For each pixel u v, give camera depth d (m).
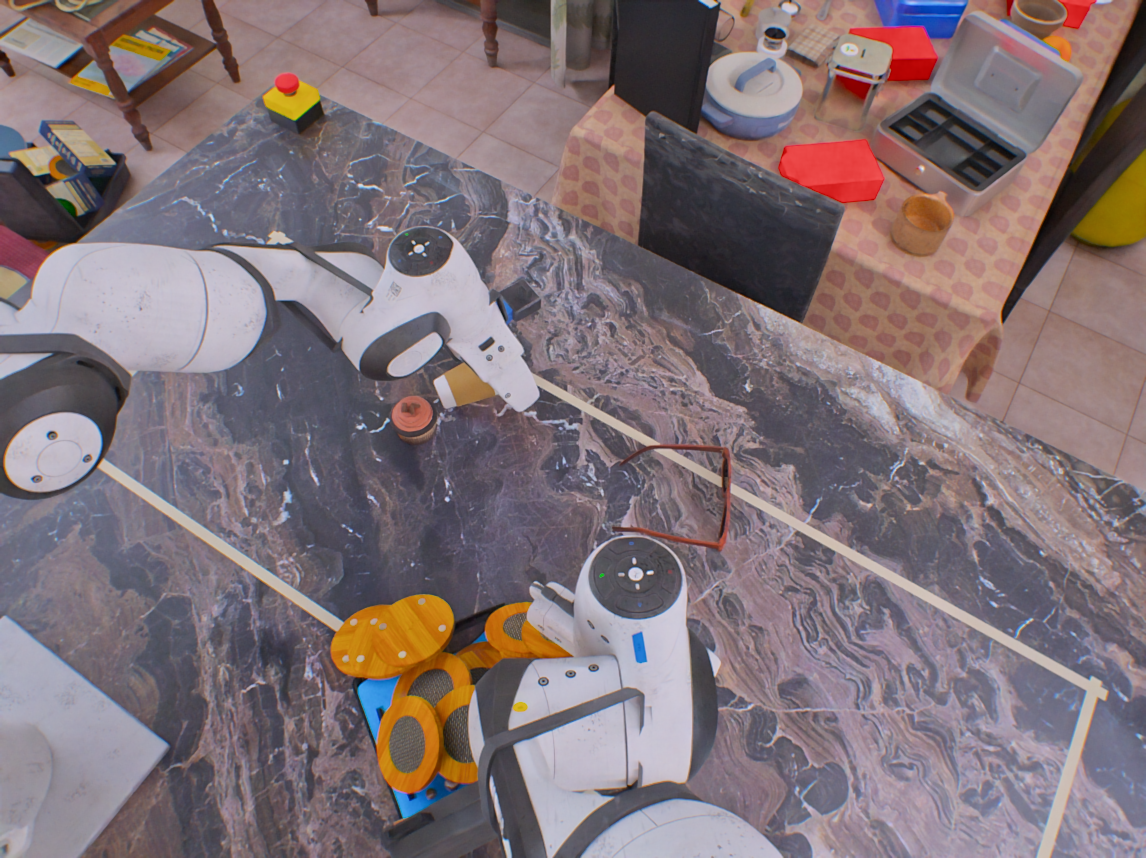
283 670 1.015
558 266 1.345
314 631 1.040
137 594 1.058
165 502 1.123
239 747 0.970
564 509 1.131
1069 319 2.457
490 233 1.378
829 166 1.605
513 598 1.068
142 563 1.079
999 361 2.374
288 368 1.236
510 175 2.701
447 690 0.943
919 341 1.648
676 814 0.422
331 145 1.474
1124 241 2.496
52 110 2.816
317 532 1.107
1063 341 2.415
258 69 2.941
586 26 2.760
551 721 0.564
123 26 2.437
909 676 1.028
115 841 0.916
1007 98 1.621
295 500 1.129
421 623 0.994
